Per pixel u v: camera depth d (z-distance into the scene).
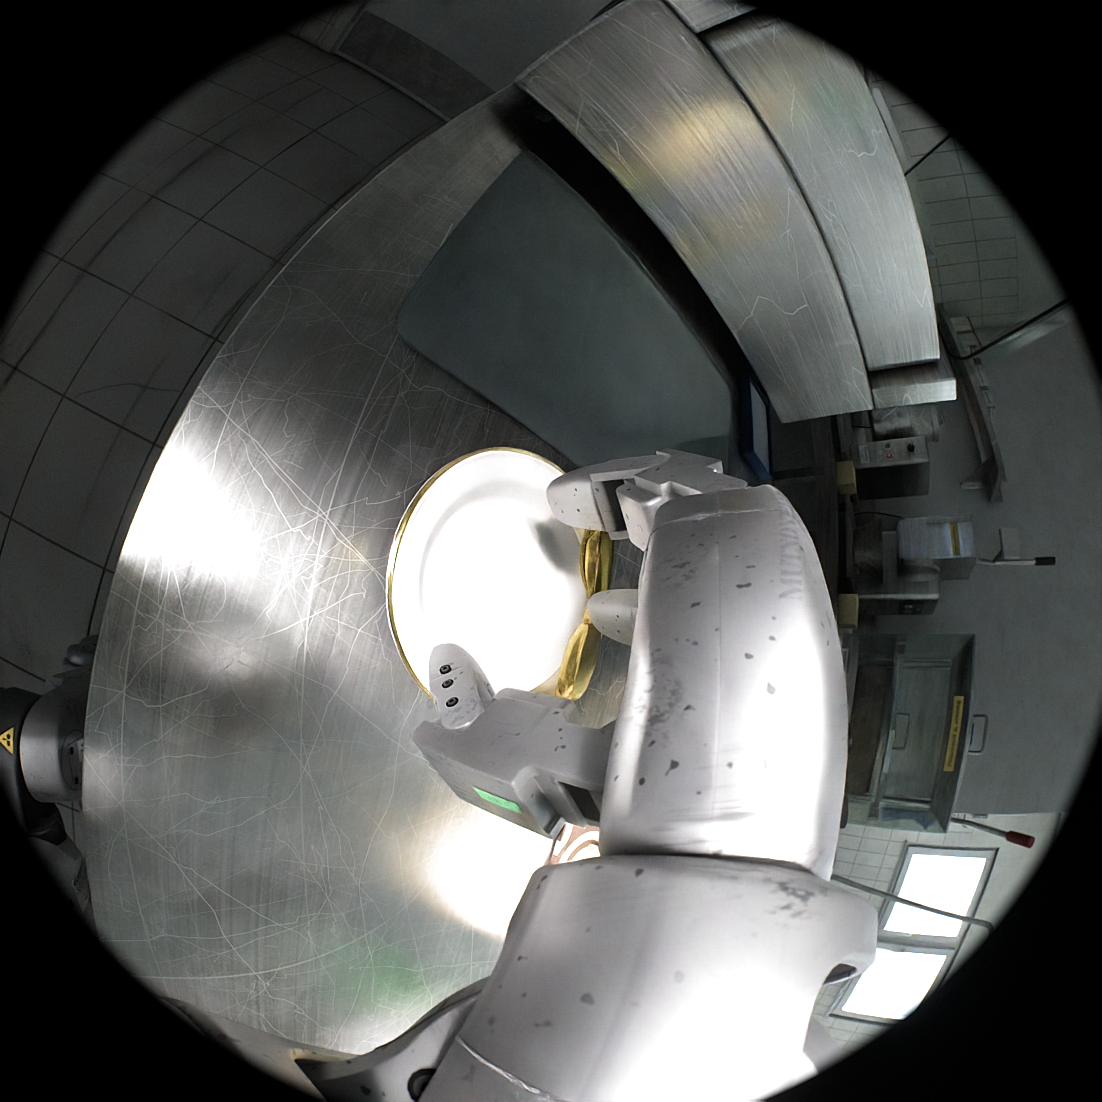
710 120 0.198
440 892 0.171
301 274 0.138
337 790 0.146
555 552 0.230
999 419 1.077
